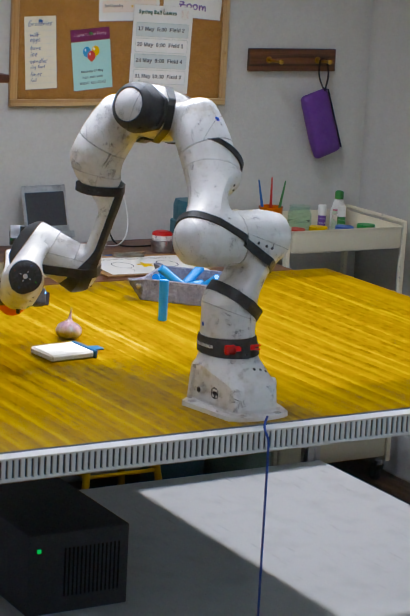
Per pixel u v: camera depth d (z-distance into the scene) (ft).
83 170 12.423
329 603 13.519
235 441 11.417
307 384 12.636
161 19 17.949
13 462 10.668
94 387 12.263
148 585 13.687
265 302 15.230
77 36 17.533
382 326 14.563
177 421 11.554
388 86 19.066
